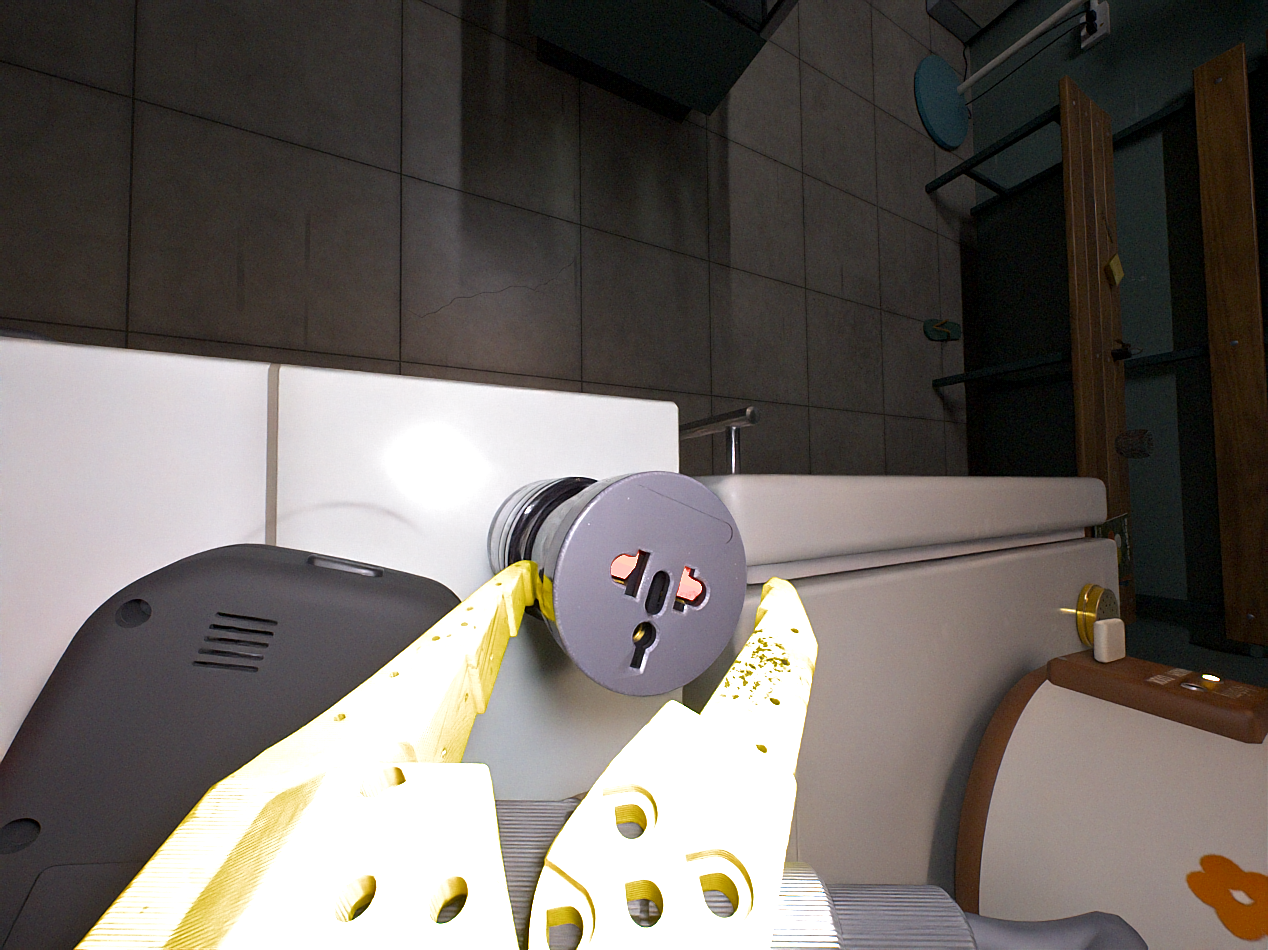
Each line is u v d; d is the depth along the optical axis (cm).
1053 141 169.5
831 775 23.7
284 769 5.6
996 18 186.5
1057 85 168.5
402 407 14.9
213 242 75.3
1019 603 33.8
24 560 10.9
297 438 13.5
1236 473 126.8
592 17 91.1
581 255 106.4
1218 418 129.7
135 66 71.6
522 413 16.8
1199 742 22.8
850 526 25.7
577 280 105.7
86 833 8.2
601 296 108.5
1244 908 18.1
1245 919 18.0
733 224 128.9
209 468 12.6
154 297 71.6
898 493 27.9
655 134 117.5
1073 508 39.7
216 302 75.2
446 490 15.4
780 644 8.3
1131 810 21.8
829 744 23.7
